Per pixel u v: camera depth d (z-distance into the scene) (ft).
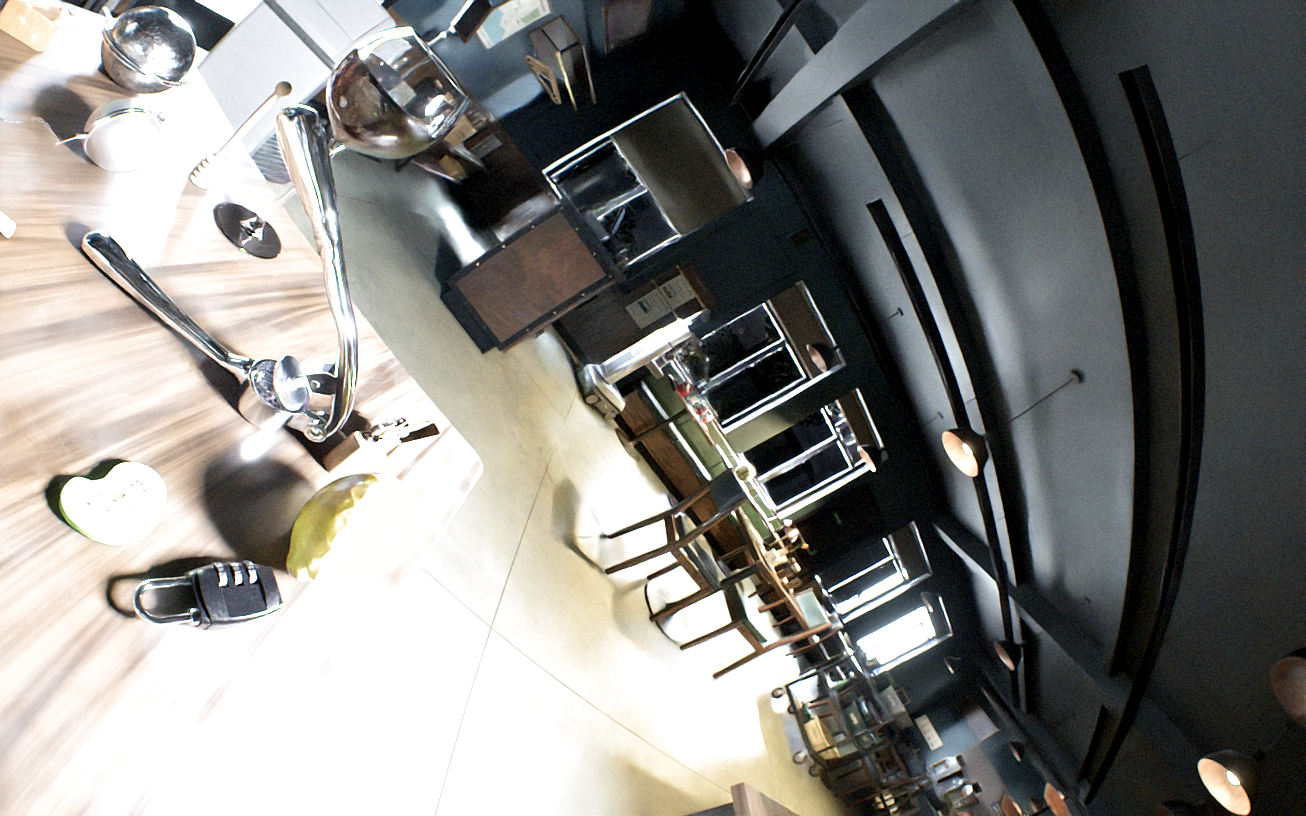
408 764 2.574
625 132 13.231
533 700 4.211
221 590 0.463
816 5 6.937
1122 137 3.732
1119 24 2.652
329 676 0.577
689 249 14.749
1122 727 8.306
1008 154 5.862
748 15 9.097
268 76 2.989
